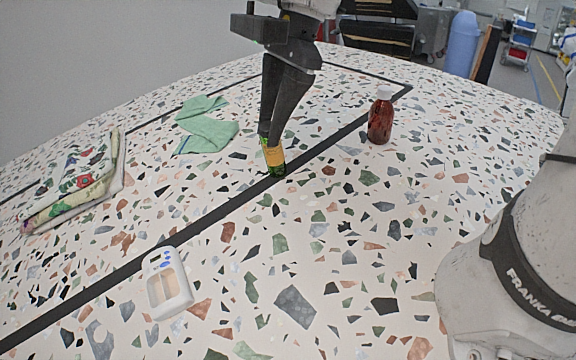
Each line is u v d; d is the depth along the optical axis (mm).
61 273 176
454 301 162
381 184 343
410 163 379
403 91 627
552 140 402
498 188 310
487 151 390
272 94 315
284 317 187
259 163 394
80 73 510
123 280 195
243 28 220
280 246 261
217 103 600
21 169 349
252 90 666
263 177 365
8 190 280
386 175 359
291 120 511
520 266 101
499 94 619
